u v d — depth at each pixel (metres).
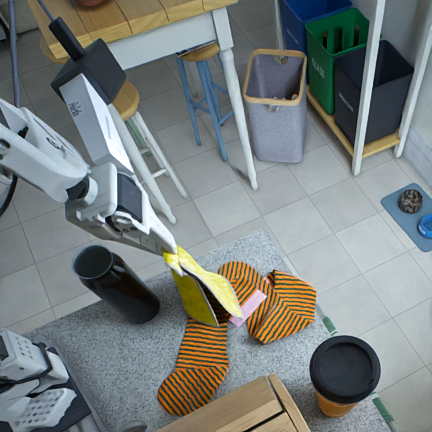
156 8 0.956
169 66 1.991
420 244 1.633
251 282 0.503
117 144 0.234
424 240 1.641
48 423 0.388
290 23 1.641
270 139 1.657
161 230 0.293
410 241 1.642
